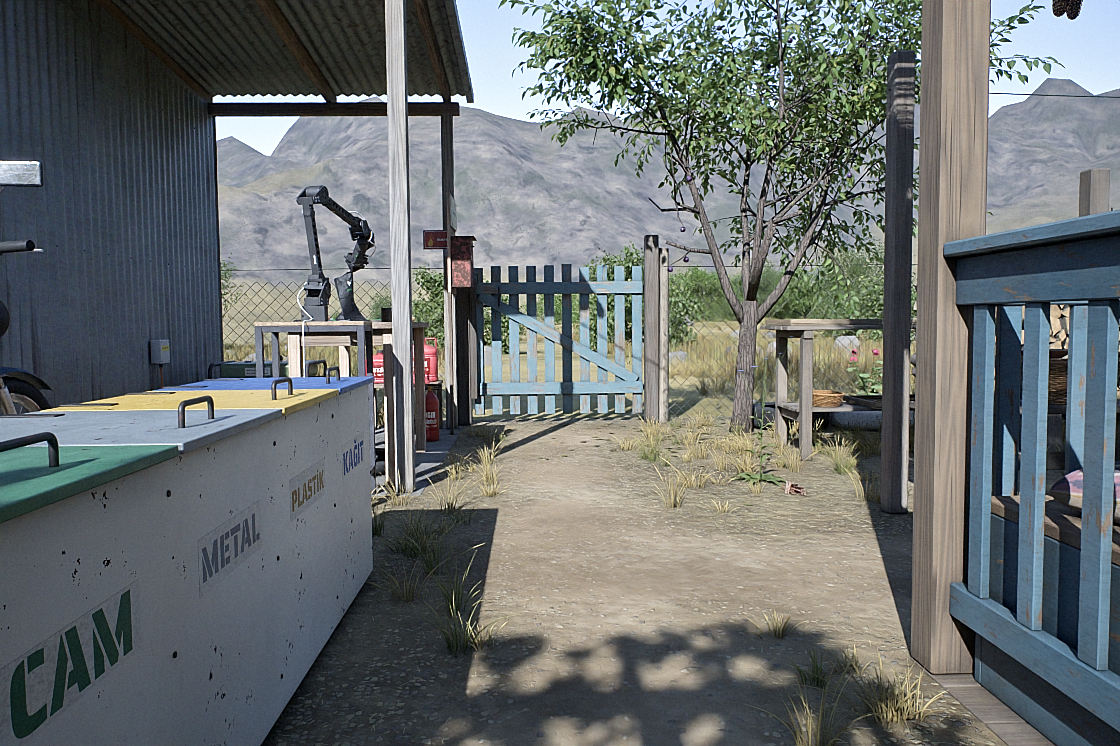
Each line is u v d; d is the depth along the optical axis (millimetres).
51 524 787
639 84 4911
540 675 1708
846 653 1744
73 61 3859
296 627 1593
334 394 1842
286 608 1530
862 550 2608
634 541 2740
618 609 2095
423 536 2624
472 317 5835
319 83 5205
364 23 4610
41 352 3580
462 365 5854
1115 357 1211
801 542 2708
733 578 2338
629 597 2185
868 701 1578
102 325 4087
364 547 2242
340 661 1789
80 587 836
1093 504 1245
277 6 4346
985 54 1603
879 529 2865
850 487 3584
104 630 881
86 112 3962
